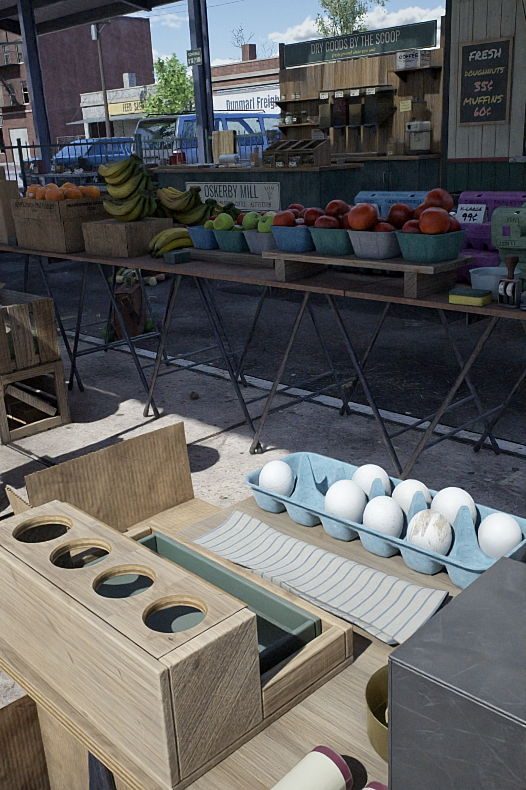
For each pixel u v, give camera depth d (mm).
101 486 1293
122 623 524
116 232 2920
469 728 316
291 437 3094
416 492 771
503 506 2445
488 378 3692
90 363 4301
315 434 3112
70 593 562
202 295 2938
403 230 1981
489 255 2133
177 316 5353
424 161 8550
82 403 3635
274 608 655
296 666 571
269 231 2530
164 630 643
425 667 328
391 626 657
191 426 3269
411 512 781
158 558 603
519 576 391
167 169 8921
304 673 580
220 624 517
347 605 691
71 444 3139
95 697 554
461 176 6283
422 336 4503
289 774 481
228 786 512
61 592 564
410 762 346
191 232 2805
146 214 2992
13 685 1742
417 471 2727
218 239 2702
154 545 769
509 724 302
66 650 571
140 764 527
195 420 3337
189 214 3183
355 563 753
